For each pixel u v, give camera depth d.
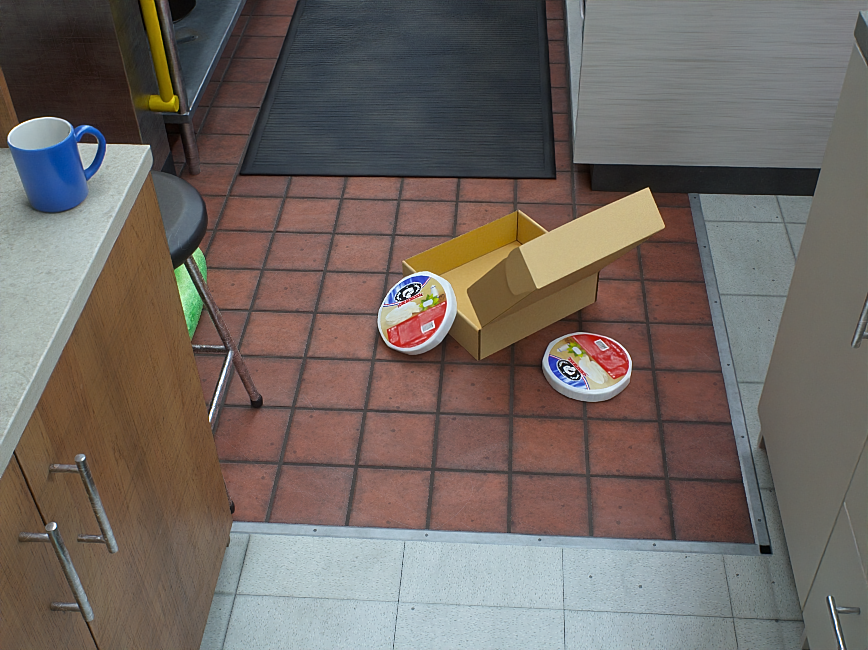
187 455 1.697
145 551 1.508
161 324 1.548
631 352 2.442
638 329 2.501
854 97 1.613
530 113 3.230
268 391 2.369
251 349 2.473
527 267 2.090
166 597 1.611
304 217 2.862
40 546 1.160
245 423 2.297
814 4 2.533
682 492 2.133
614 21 2.595
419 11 3.769
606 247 2.171
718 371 2.393
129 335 1.416
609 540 2.045
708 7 2.555
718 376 2.378
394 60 3.499
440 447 2.235
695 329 2.497
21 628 1.119
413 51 3.543
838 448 1.638
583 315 2.542
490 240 2.706
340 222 2.842
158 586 1.571
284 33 3.680
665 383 2.365
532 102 3.279
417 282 2.463
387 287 2.635
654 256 2.708
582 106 2.756
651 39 2.620
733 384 2.356
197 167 3.016
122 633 1.425
